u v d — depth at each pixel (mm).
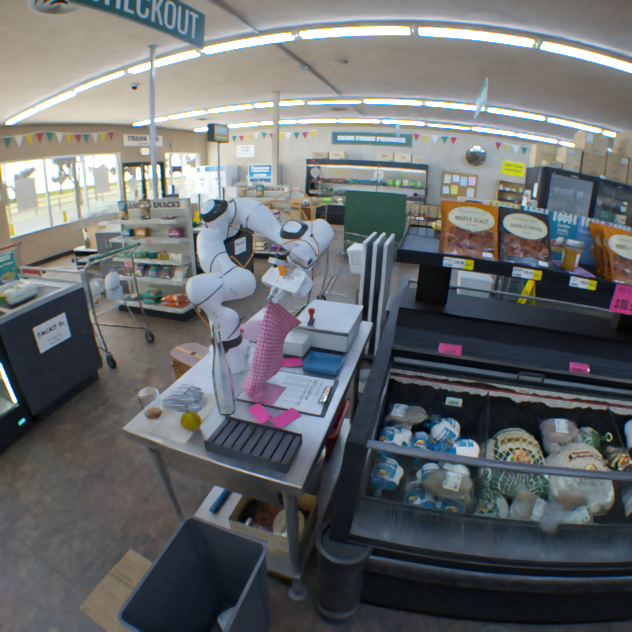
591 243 1262
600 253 1150
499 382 1476
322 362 1417
